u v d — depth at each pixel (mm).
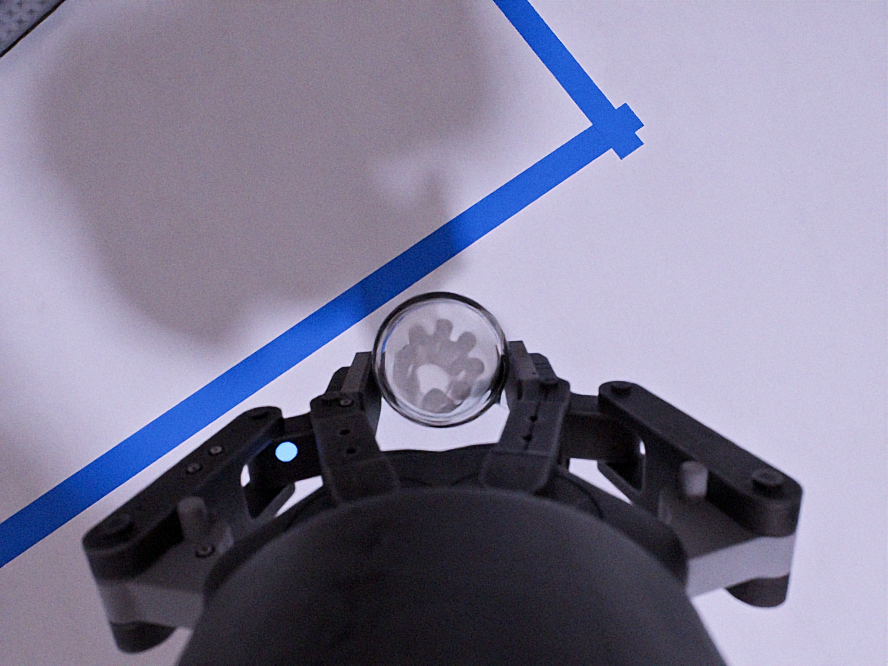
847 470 286
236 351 272
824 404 291
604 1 322
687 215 303
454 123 302
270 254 282
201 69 295
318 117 296
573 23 318
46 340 266
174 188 284
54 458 258
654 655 51
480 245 291
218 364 271
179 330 272
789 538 103
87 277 273
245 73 297
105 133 286
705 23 324
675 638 55
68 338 267
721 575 103
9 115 283
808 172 313
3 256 271
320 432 127
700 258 299
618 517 101
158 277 275
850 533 281
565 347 285
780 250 304
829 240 307
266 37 301
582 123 307
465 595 51
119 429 262
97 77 290
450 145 299
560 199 299
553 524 64
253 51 299
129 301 272
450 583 53
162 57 295
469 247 290
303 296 279
